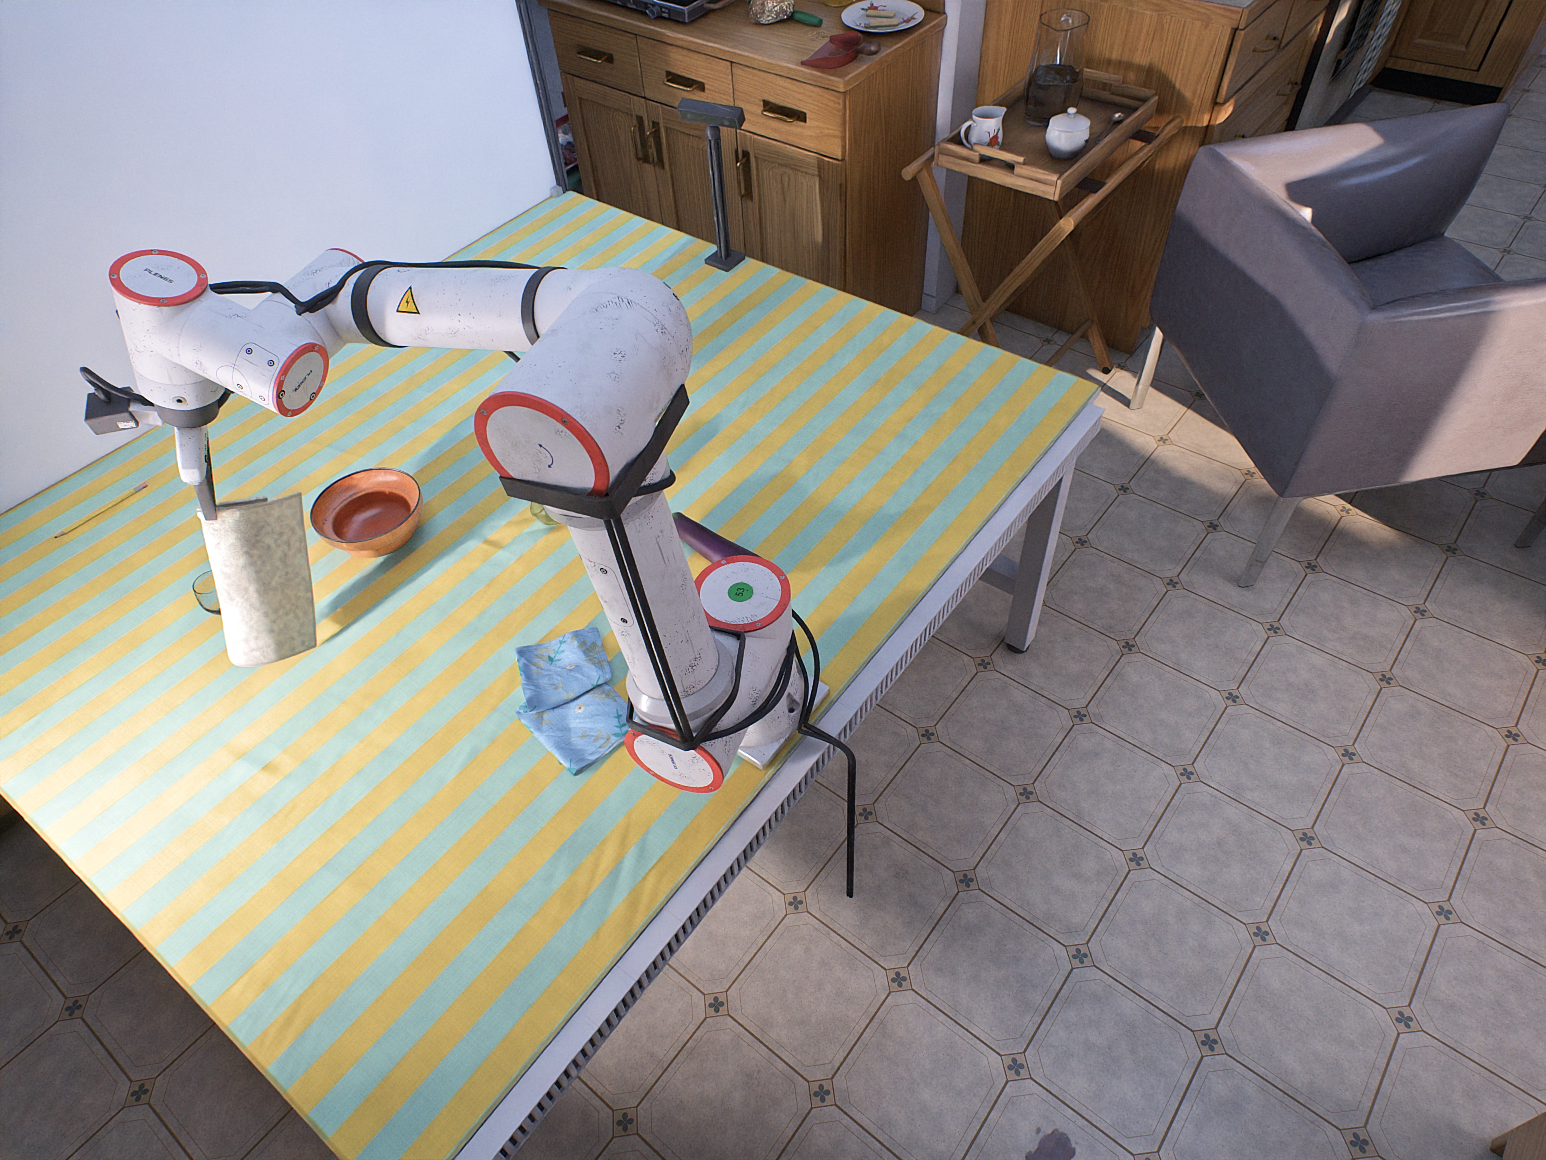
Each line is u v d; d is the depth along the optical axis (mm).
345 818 1250
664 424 843
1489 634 2214
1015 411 1697
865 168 2546
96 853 1238
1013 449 1634
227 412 1805
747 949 1833
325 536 1477
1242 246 2104
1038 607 2143
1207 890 1865
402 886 1186
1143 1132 1613
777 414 1726
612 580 903
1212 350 2265
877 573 1471
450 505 1616
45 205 1524
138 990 1851
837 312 1918
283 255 1839
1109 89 2513
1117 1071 1672
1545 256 3131
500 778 1275
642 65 2681
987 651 2250
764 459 1651
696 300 1970
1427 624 2239
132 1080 1750
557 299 904
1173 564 2392
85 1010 1834
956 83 2637
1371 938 1796
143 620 1486
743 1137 1635
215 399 1074
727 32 2512
